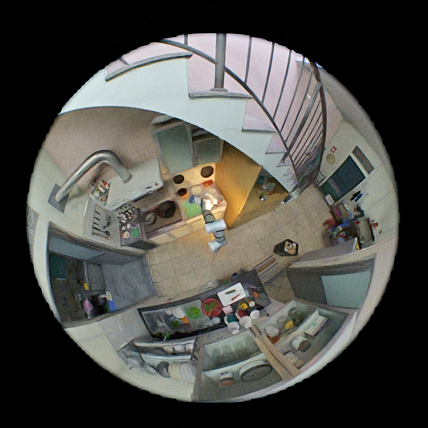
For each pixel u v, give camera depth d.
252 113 0.948
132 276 1.909
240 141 0.488
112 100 0.090
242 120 0.368
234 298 1.151
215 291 1.223
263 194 1.845
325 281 0.930
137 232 1.505
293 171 1.080
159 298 1.675
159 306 1.084
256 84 0.528
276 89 0.558
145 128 0.729
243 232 2.430
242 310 1.052
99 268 1.747
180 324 1.104
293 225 2.513
